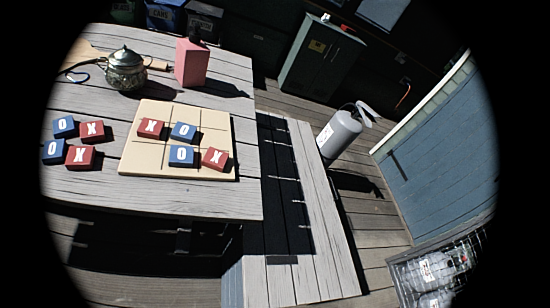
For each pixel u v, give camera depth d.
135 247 0.910
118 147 0.411
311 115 2.298
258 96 2.132
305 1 1.935
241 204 0.441
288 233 0.765
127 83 0.476
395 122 3.244
